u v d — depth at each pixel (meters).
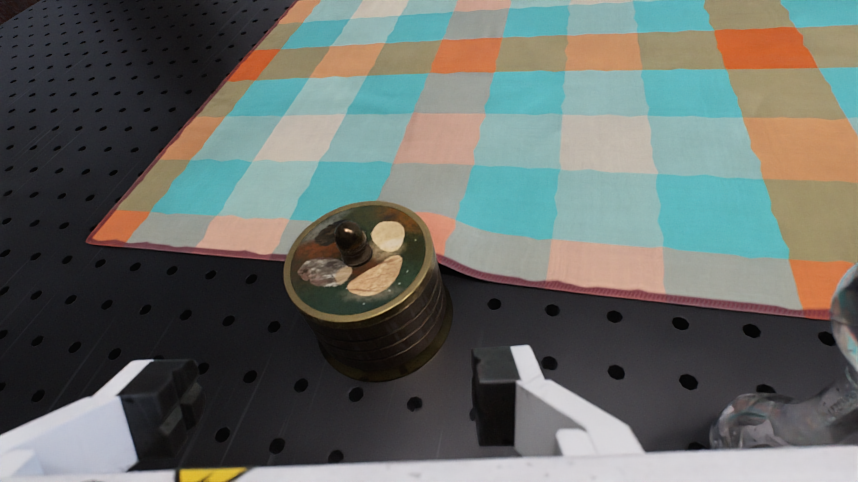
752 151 0.237
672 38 0.316
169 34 0.467
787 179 0.222
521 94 0.301
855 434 0.150
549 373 0.180
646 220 0.219
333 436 0.177
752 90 0.268
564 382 0.176
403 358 0.182
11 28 0.559
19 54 0.497
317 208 0.261
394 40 0.379
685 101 0.271
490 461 0.068
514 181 0.250
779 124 0.246
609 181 0.239
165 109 0.366
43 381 0.215
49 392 0.211
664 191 0.229
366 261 0.170
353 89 0.339
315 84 0.353
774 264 0.194
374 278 0.166
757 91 0.266
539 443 0.096
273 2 0.478
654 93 0.280
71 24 0.534
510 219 0.233
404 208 0.186
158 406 0.101
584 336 0.187
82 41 0.493
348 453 0.172
